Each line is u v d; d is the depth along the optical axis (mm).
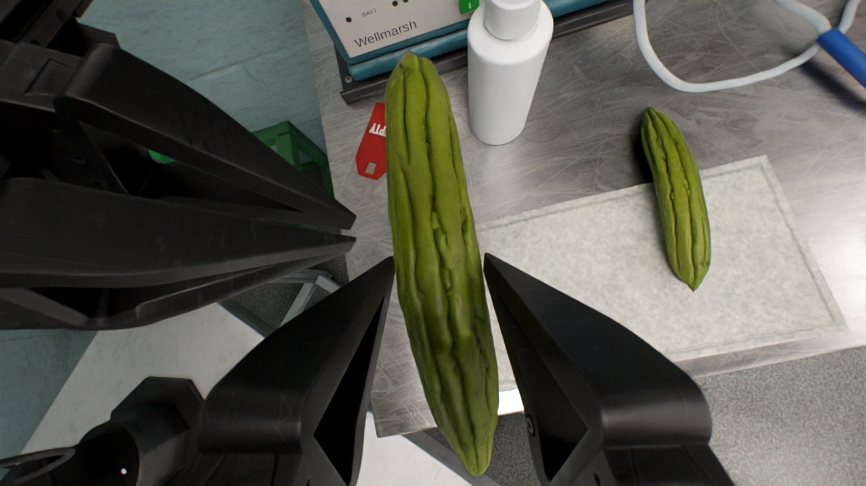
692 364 285
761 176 302
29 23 79
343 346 71
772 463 968
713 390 1025
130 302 84
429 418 311
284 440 53
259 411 53
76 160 83
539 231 325
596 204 321
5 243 51
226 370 514
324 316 80
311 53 415
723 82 317
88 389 548
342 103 393
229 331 526
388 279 117
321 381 60
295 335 72
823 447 956
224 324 530
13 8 76
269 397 55
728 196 303
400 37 322
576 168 333
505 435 1096
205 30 470
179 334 540
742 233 296
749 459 978
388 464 451
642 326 295
